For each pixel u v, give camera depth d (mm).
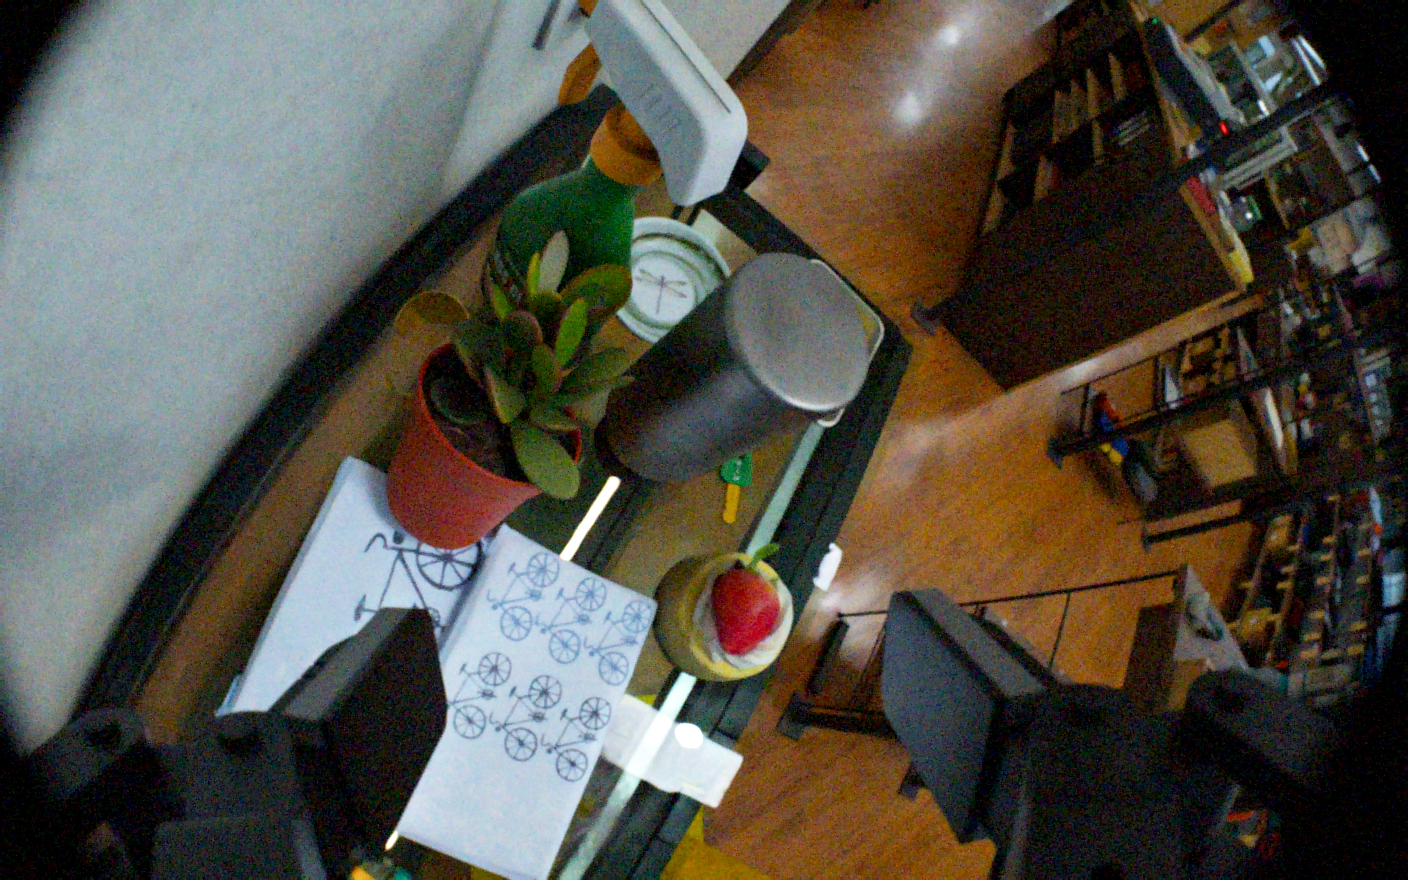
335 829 57
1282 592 2502
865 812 1433
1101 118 1808
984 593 1786
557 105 475
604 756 355
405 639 85
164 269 164
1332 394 1845
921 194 2159
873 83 2259
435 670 95
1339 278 2117
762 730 1383
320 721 59
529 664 341
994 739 62
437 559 340
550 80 410
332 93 192
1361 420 1524
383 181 295
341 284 340
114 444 188
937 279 2054
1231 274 1250
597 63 246
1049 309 1716
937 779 74
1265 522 3386
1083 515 2122
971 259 2184
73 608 200
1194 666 661
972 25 2982
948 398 1918
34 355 115
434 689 93
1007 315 1822
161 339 187
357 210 291
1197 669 653
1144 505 2126
